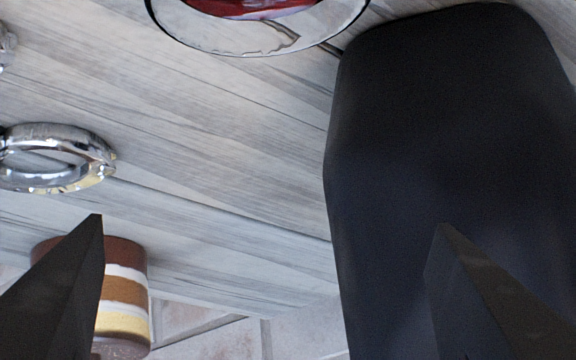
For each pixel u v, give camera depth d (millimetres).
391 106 341
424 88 339
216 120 456
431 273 121
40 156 477
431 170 319
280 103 446
